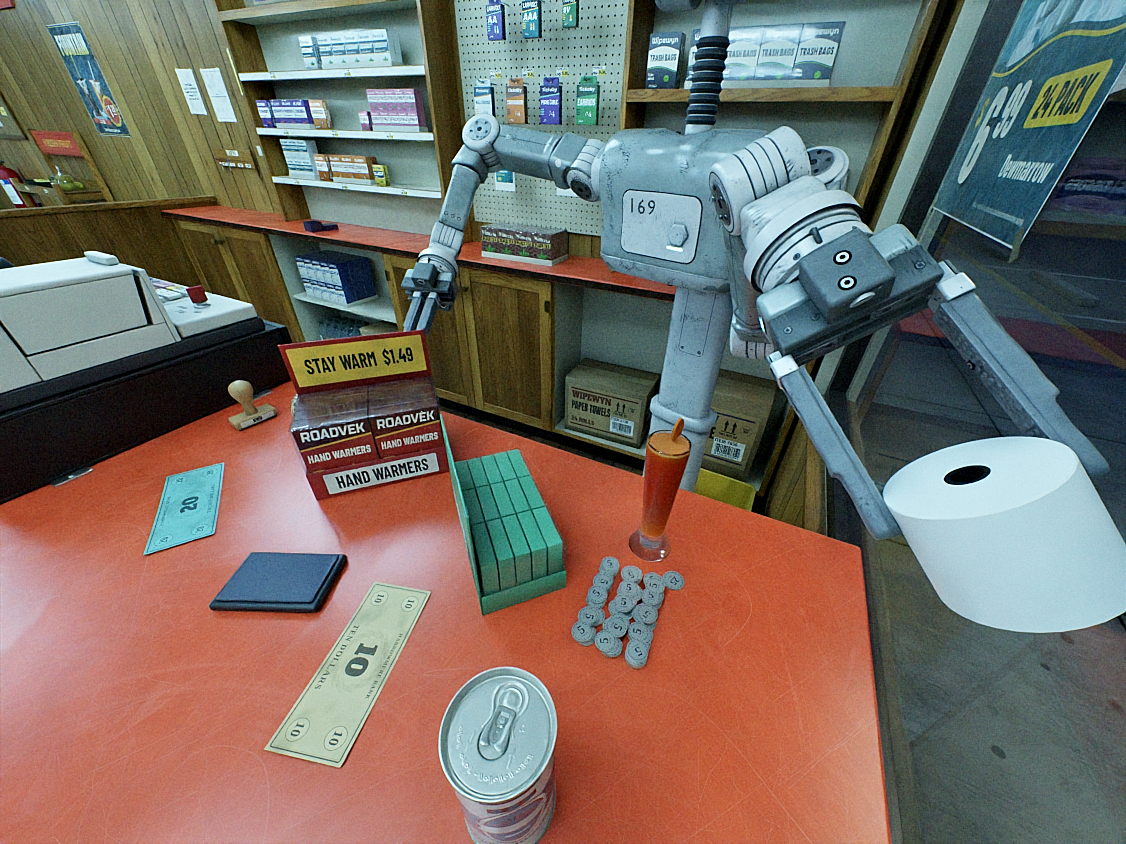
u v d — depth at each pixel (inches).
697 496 23.16
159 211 104.26
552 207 72.91
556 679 15.01
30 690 14.17
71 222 92.05
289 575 17.61
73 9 101.73
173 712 13.77
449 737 9.55
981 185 28.65
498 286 72.12
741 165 10.68
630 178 24.31
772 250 9.82
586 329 82.39
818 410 9.07
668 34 49.87
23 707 13.75
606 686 14.86
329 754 12.90
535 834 11.05
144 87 104.27
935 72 39.76
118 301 23.05
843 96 45.18
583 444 84.62
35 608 16.58
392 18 69.42
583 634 16.07
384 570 18.56
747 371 72.46
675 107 58.55
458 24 65.12
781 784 12.71
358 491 22.60
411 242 81.26
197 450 25.11
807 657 15.94
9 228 84.97
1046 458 6.76
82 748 12.89
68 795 11.97
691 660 15.71
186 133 105.80
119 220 98.51
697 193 22.18
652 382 76.34
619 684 14.93
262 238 93.41
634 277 64.66
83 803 11.84
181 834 11.39
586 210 70.60
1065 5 24.34
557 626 16.66
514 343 76.77
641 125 60.56
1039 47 26.08
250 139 97.23
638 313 75.99
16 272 21.70
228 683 14.55
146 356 24.74
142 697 14.11
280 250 96.48
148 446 25.28
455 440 26.77
